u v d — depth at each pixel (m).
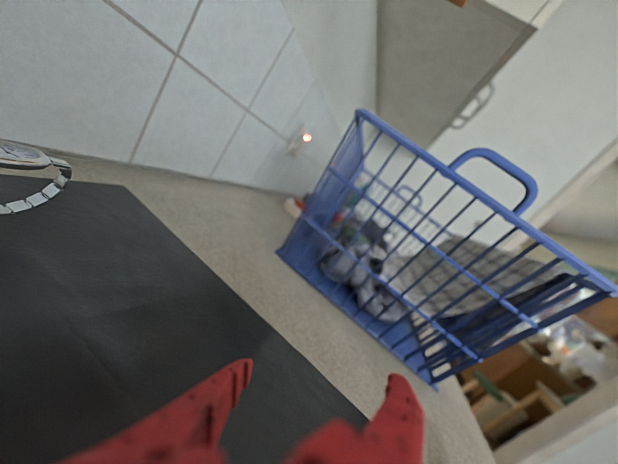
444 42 0.490
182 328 0.162
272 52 0.363
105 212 0.206
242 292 0.236
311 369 0.207
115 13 0.200
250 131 0.448
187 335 0.160
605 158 1.080
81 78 0.210
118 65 0.225
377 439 0.059
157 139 0.308
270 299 0.256
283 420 0.154
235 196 0.463
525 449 1.350
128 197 0.244
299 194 0.975
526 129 1.167
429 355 0.381
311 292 0.331
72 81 0.207
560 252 0.240
